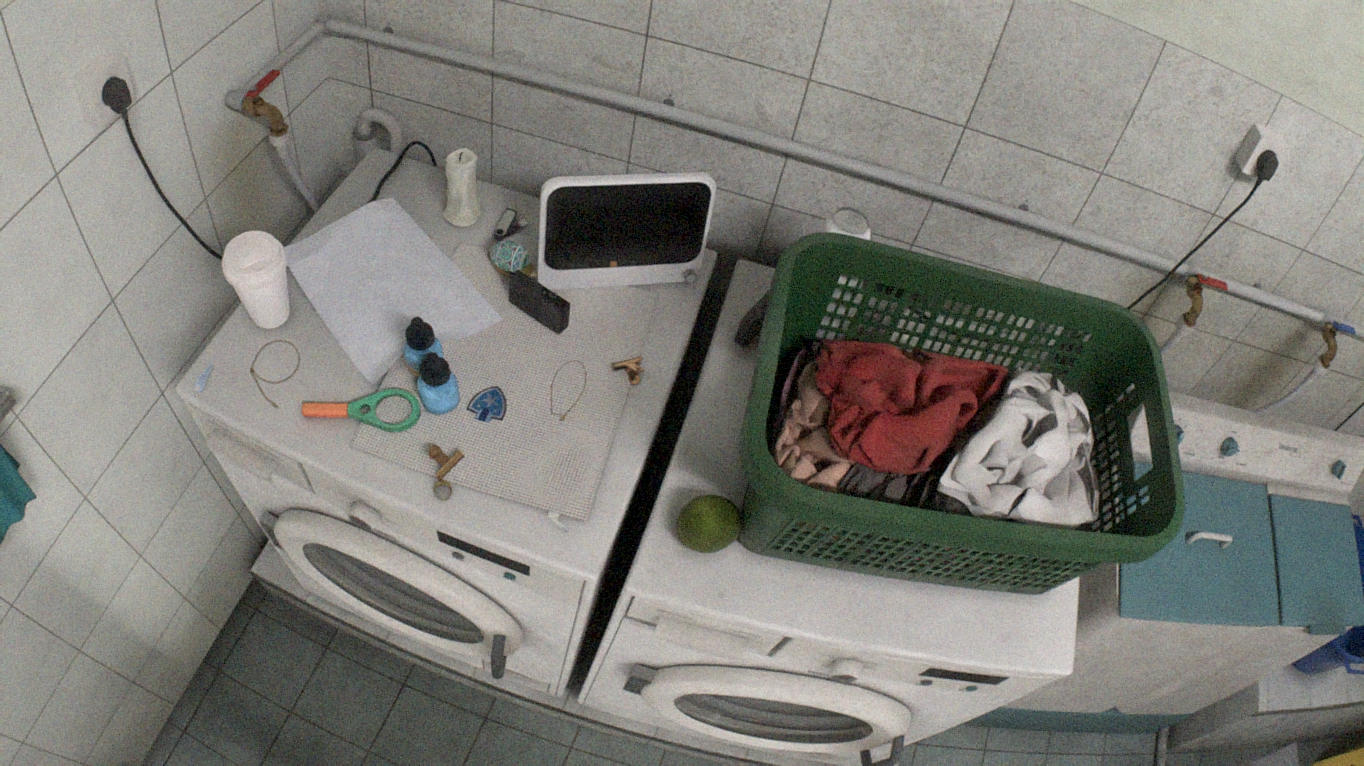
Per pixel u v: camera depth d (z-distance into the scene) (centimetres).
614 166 137.8
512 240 120.2
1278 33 79.4
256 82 121.1
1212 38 85.2
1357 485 116.5
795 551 79.6
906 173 118.6
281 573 150.5
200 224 120.6
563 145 138.8
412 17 132.8
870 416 81.6
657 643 91.6
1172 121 95.1
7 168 76.8
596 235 108.5
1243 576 90.2
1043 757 128.6
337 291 109.2
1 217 77.2
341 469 88.1
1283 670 102.7
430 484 88.2
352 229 118.2
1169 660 96.0
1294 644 83.3
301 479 94.2
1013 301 88.2
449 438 93.2
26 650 83.8
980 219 118.4
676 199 107.6
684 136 129.1
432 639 118.4
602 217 107.1
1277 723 100.3
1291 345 105.8
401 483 87.8
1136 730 124.5
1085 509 72.6
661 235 110.4
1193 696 105.4
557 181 103.5
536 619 99.8
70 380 94.6
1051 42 96.9
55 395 91.5
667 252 112.2
